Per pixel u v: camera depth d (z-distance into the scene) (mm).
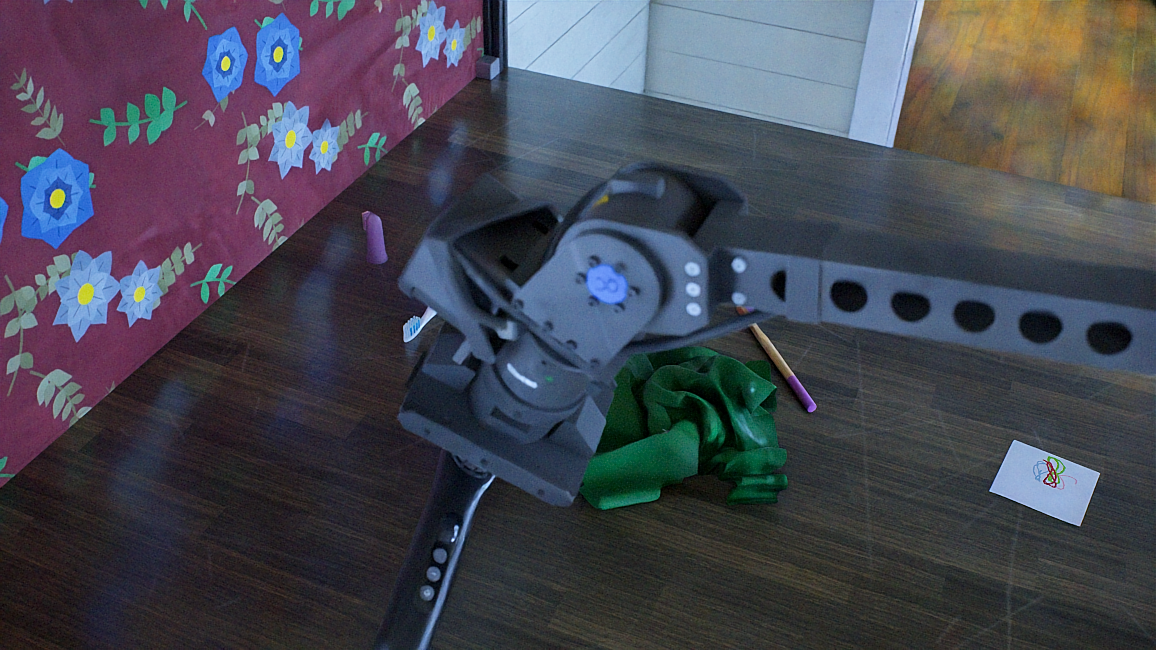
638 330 540
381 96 1555
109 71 1071
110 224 1127
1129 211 1543
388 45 1536
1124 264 1439
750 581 1016
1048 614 995
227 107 1250
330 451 1132
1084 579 1027
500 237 585
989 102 3692
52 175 1039
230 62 1235
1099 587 1020
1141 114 3659
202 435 1145
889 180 1589
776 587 1011
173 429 1150
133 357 1213
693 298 525
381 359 1248
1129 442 1174
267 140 1336
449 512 689
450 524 686
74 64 1028
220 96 1234
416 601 657
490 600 991
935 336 500
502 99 1753
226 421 1162
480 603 988
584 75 2584
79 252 1097
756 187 1563
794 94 2864
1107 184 3290
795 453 1148
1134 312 455
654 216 532
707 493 1101
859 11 2680
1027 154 3420
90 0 1025
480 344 590
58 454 1117
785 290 540
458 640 957
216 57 1211
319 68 1398
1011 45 4065
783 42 2799
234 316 1302
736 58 2872
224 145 1263
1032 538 1065
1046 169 3350
